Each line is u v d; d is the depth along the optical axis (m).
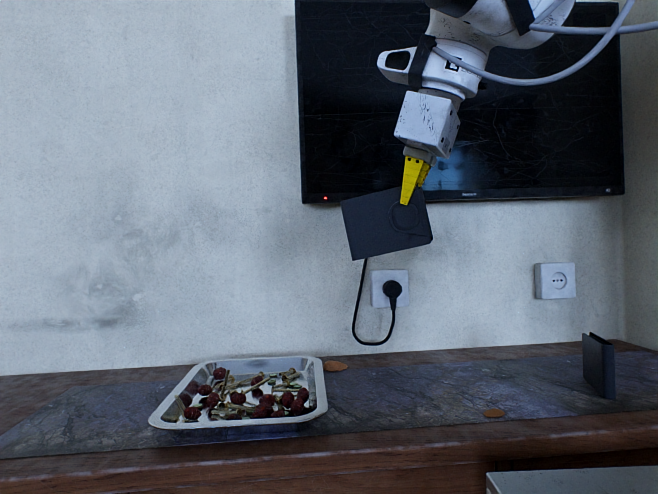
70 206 1.004
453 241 1.087
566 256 1.113
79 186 1.005
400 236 0.617
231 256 1.038
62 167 1.002
